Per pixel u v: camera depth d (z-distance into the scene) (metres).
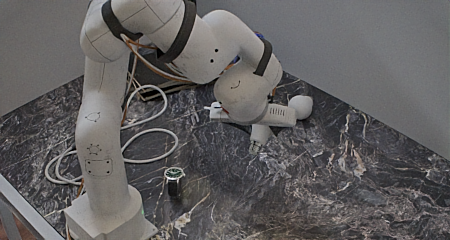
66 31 1.498
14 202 1.272
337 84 1.483
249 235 1.184
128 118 1.466
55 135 1.430
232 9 1.617
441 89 1.241
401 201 1.243
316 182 1.287
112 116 1.015
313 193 1.263
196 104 1.499
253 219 1.214
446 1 1.100
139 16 0.820
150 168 1.330
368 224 1.198
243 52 0.920
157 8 0.815
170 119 1.457
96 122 0.984
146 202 1.255
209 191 1.273
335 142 1.383
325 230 1.189
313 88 1.545
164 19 0.828
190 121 1.449
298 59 1.538
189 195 1.266
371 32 1.303
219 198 1.258
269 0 1.490
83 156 1.011
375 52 1.329
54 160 1.356
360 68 1.393
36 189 1.294
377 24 1.276
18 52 1.428
